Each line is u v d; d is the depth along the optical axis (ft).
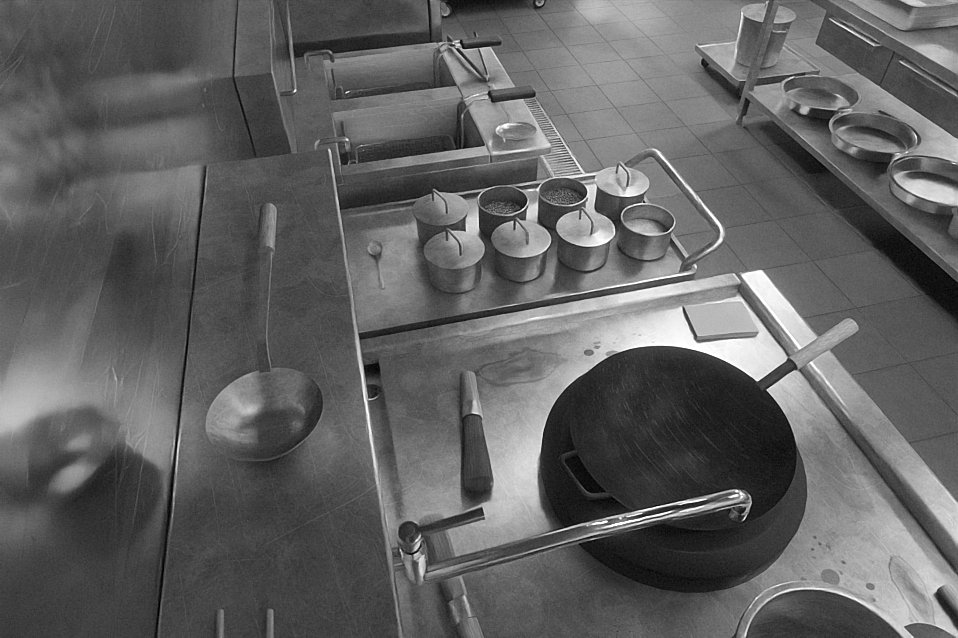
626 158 11.152
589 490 3.584
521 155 6.065
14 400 1.305
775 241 9.503
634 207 5.490
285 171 3.395
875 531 3.654
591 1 16.386
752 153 11.216
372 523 1.990
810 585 2.890
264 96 5.126
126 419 1.837
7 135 1.463
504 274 5.211
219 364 2.454
